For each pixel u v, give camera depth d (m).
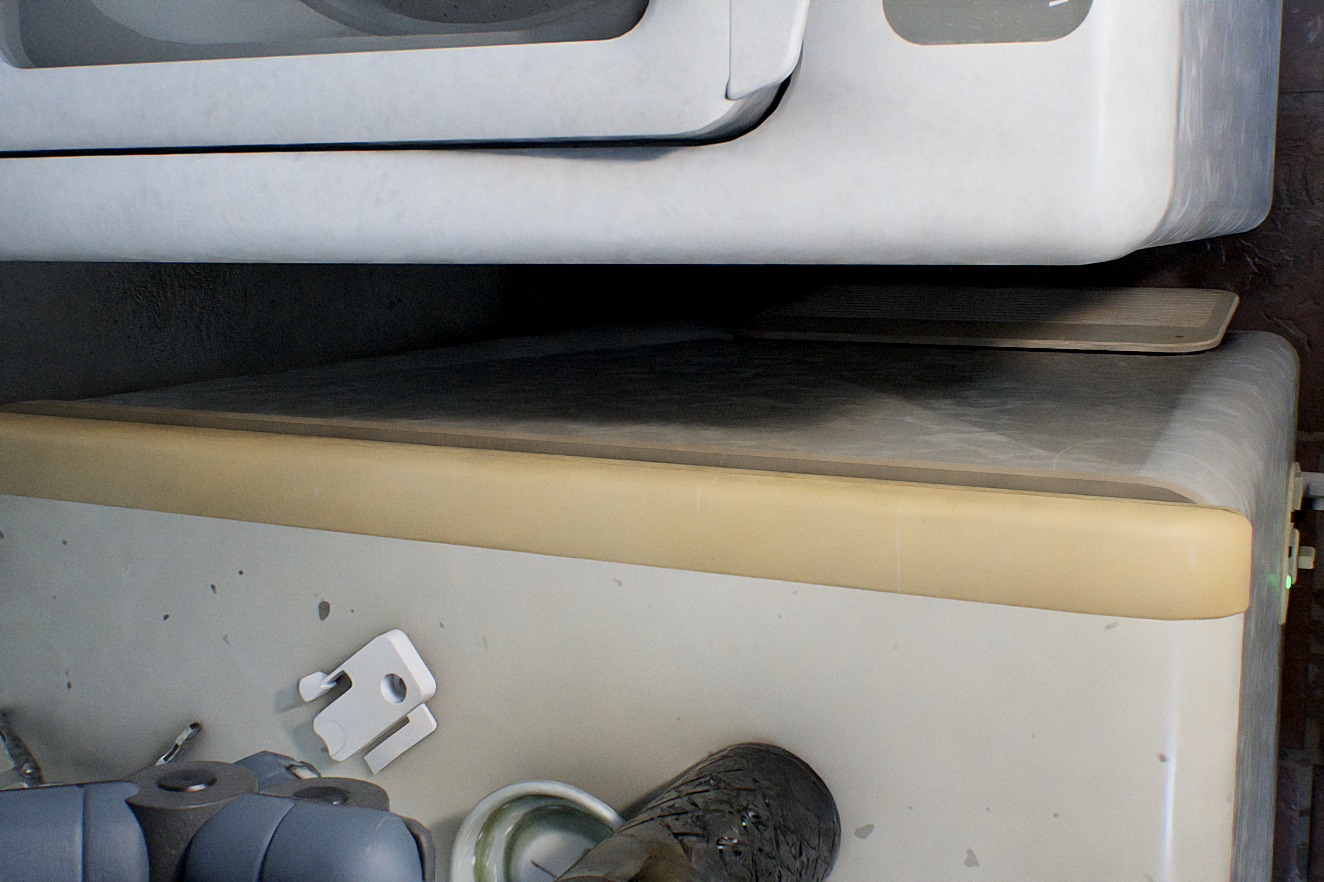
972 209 0.471
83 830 0.159
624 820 0.543
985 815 0.504
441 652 0.595
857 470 0.561
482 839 0.577
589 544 0.557
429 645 0.597
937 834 0.512
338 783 0.199
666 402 0.777
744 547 0.529
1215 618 0.473
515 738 0.585
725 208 0.490
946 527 0.496
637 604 0.553
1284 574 1.023
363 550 0.606
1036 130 0.462
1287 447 1.024
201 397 0.807
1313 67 1.235
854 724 0.520
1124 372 0.916
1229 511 0.479
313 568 0.619
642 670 0.555
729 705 0.541
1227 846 0.491
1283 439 0.937
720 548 0.533
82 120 0.544
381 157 0.510
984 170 0.468
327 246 0.527
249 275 1.136
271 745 0.642
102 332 1.005
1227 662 0.479
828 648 0.521
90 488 0.670
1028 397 0.792
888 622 0.510
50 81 0.547
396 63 0.496
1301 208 1.252
